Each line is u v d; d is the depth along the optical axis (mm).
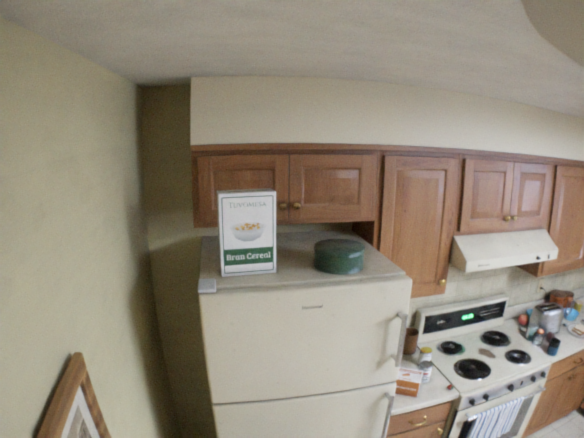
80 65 817
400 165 1765
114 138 1239
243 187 1642
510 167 1907
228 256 1385
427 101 1708
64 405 558
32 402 486
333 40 850
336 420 1500
